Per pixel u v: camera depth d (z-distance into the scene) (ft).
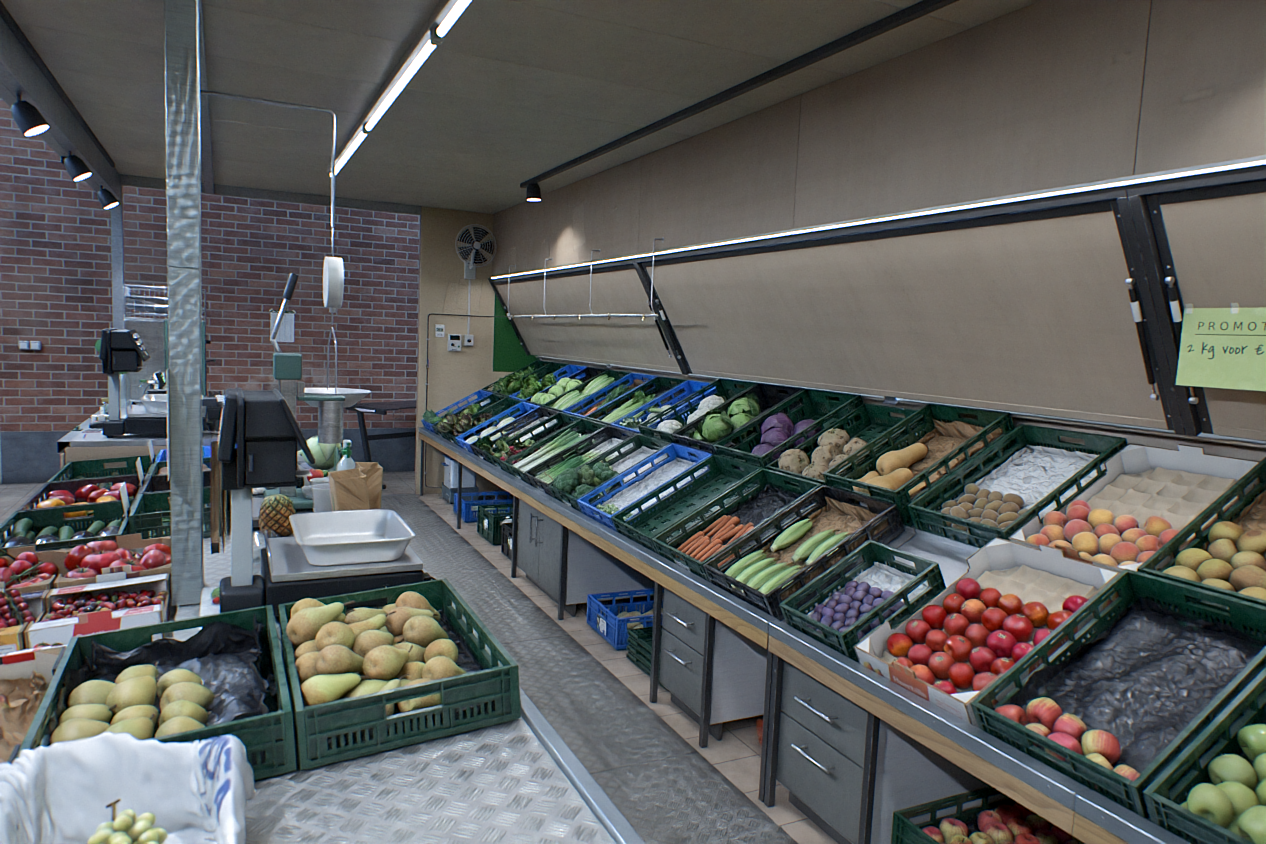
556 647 13.126
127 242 24.304
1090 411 8.995
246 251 25.681
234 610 6.644
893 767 7.714
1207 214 6.935
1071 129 7.887
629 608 14.508
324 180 20.243
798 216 11.635
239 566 6.741
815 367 12.961
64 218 23.586
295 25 9.738
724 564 10.185
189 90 7.133
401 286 27.806
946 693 6.684
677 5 8.667
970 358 10.077
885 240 10.235
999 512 8.906
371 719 4.900
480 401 23.551
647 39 9.695
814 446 12.361
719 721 10.272
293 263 26.296
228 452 6.411
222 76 11.917
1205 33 6.808
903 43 9.468
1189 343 7.469
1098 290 8.151
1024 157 8.351
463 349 24.807
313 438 13.363
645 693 11.575
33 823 3.833
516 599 15.390
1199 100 6.853
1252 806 4.994
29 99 11.262
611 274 17.507
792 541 10.194
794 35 9.368
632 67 10.728
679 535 11.399
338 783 4.638
